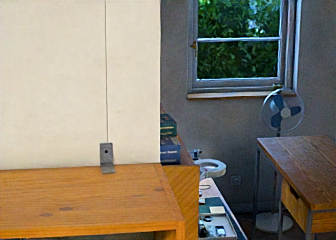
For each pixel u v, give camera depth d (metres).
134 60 1.414
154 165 1.462
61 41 1.376
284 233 4.961
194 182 2.076
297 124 4.826
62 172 1.416
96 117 1.439
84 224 1.172
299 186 3.388
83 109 1.429
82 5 1.360
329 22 4.964
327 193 3.294
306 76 5.069
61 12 1.357
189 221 2.116
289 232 4.975
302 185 3.400
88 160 1.466
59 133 1.437
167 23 4.768
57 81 1.401
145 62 1.419
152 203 1.264
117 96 1.432
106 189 1.329
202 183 3.752
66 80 1.403
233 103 5.039
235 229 3.174
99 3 1.364
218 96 4.981
